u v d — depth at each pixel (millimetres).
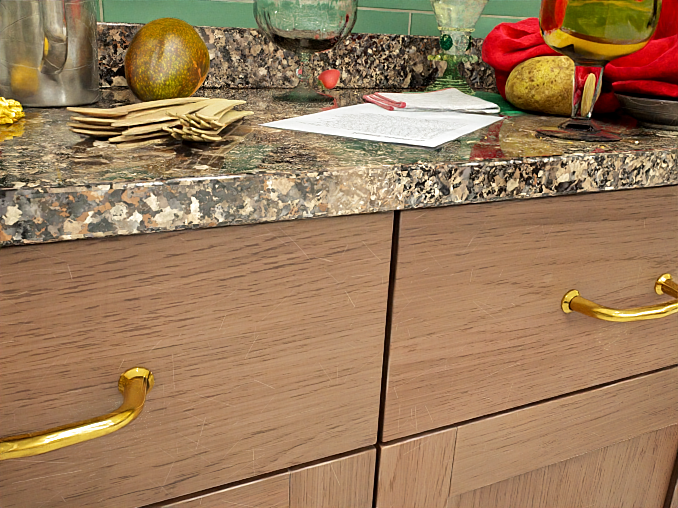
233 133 474
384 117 590
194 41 586
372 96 709
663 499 711
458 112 652
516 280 491
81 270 345
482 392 515
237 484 439
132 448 393
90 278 348
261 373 416
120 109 452
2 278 329
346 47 823
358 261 422
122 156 380
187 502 423
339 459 471
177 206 341
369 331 444
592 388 581
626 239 532
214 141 440
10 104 483
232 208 355
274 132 486
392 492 506
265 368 416
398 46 854
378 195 394
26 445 315
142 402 357
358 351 446
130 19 726
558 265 506
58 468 375
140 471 400
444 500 536
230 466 429
